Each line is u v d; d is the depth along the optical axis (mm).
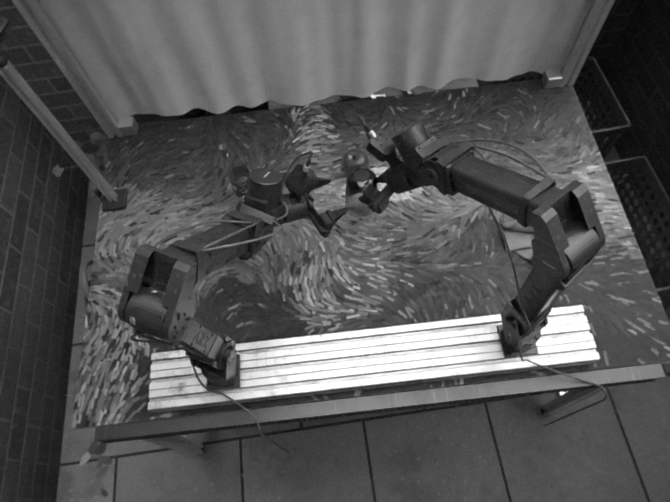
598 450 1741
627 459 1724
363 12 1177
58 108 2069
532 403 1820
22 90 945
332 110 1406
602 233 713
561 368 1064
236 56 1263
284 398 1062
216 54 1264
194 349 823
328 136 1366
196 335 810
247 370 1062
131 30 1170
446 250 1199
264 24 1189
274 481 1749
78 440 1841
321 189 1292
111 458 1808
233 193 1300
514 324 939
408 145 900
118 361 1119
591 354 1034
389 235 1224
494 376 1064
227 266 1209
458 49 1336
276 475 1757
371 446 1783
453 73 1410
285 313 1149
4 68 897
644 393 1816
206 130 1397
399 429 1803
